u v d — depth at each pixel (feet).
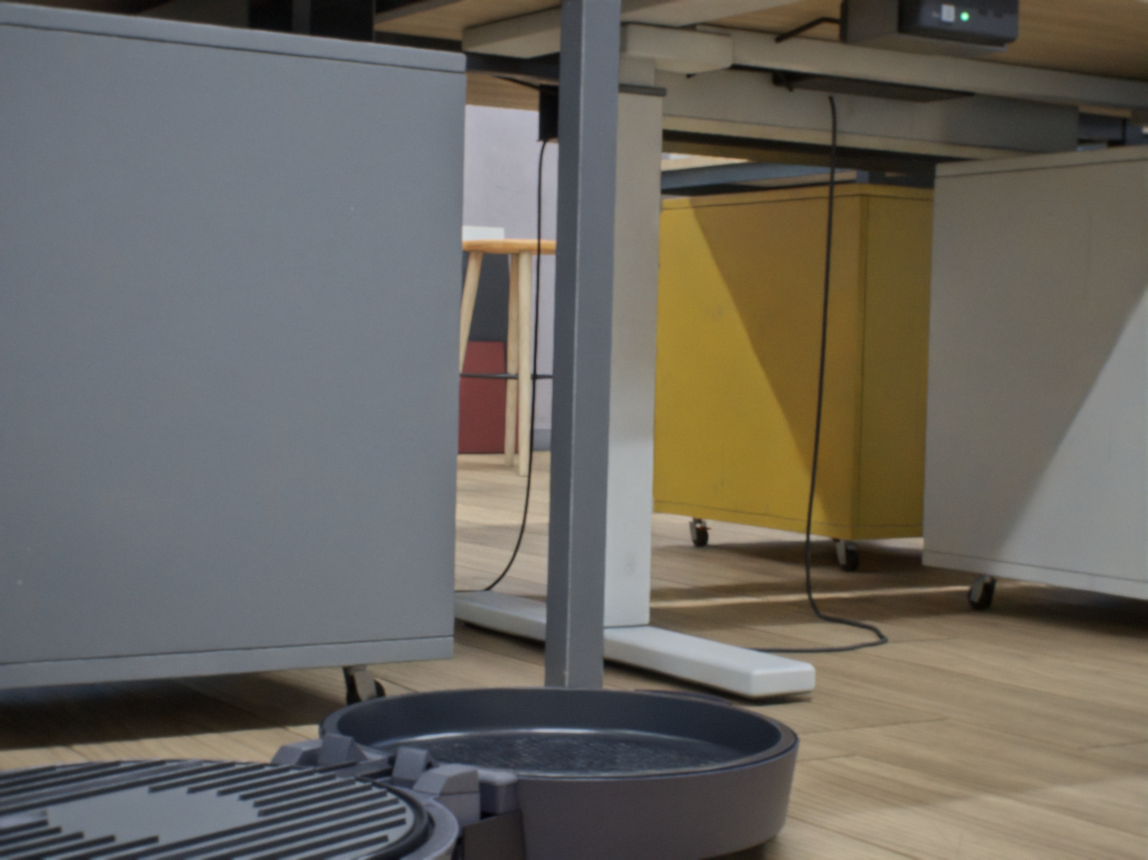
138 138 5.307
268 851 3.322
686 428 11.093
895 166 9.877
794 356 10.293
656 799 4.044
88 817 3.524
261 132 5.488
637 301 7.028
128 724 5.705
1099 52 7.896
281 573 5.583
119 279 5.298
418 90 5.733
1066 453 8.132
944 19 6.388
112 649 5.337
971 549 8.594
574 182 5.820
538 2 7.075
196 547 5.448
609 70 5.834
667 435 11.247
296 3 6.760
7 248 5.139
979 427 8.553
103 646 5.324
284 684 6.430
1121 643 7.847
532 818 4.014
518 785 4.005
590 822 4.018
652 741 4.936
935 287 8.782
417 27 7.705
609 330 5.878
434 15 7.413
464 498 14.354
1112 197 7.925
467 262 20.389
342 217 5.627
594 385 5.860
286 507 5.581
